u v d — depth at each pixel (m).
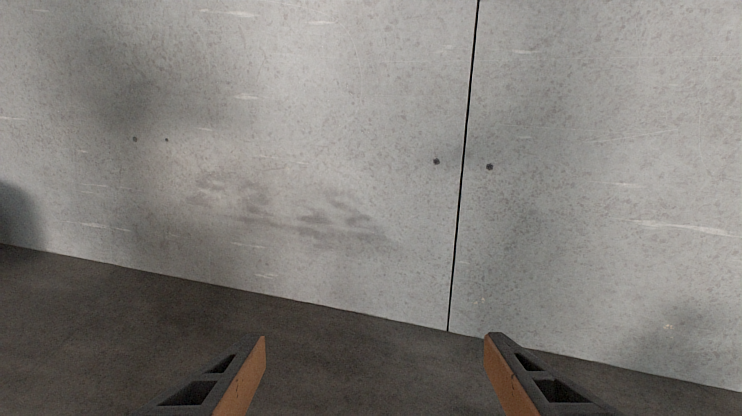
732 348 0.482
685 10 0.389
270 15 0.503
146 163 0.638
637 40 0.407
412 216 0.540
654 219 0.458
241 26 0.518
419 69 0.474
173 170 0.627
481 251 0.529
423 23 0.456
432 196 0.523
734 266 0.452
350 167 0.541
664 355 0.508
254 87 0.541
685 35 0.395
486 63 0.452
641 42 0.407
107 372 0.508
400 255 0.565
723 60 0.394
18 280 0.687
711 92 0.405
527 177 0.481
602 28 0.412
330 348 0.548
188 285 0.678
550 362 0.532
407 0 0.453
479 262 0.535
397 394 0.481
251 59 0.529
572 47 0.424
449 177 0.508
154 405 0.089
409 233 0.550
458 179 0.505
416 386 0.492
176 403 0.094
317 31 0.493
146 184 0.652
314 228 0.590
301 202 0.582
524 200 0.491
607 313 0.510
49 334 0.569
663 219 0.455
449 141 0.493
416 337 0.570
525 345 0.558
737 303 0.464
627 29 0.406
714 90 0.404
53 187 0.714
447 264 0.549
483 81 0.459
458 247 0.536
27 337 0.564
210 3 0.519
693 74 0.404
